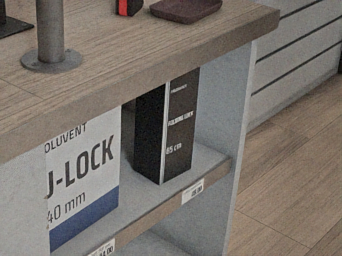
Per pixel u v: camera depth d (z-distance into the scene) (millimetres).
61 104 654
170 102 912
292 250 1358
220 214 1115
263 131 1795
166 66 741
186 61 766
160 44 778
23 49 782
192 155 1054
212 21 842
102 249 876
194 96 942
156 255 1226
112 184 910
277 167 1636
